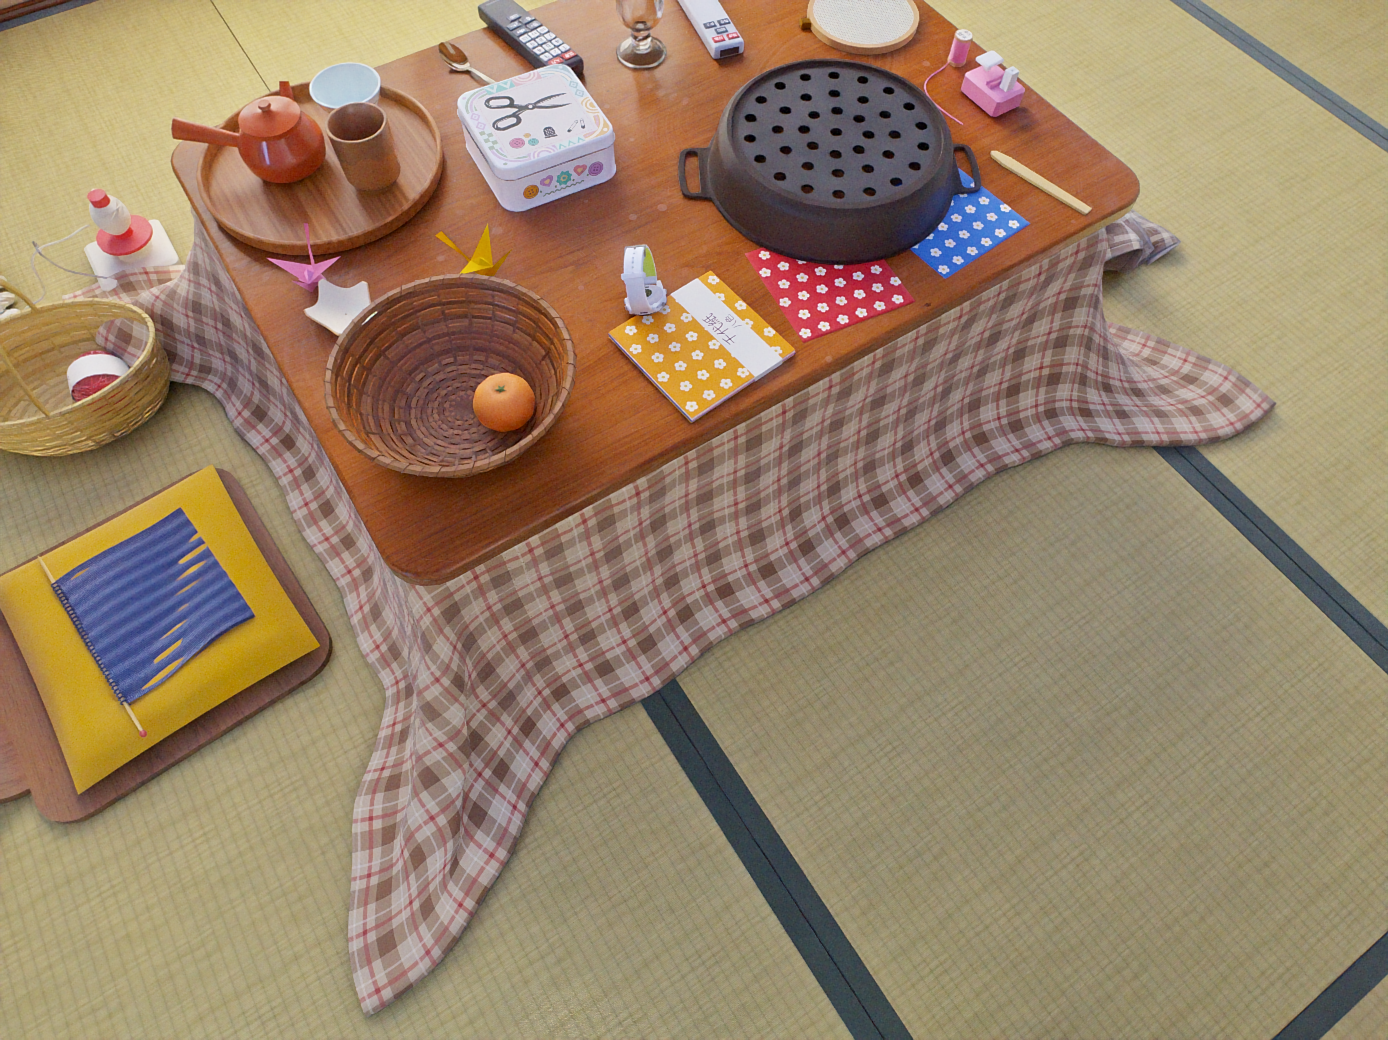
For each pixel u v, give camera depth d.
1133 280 1.613
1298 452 1.447
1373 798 1.194
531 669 1.180
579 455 0.966
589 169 1.132
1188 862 1.153
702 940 1.103
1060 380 1.415
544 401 0.977
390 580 1.101
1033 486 1.411
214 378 1.448
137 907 1.112
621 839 1.157
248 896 1.119
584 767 1.199
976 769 1.205
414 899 1.107
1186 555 1.358
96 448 1.419
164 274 1.543
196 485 1.330
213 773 1.188
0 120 1.767
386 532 0.920
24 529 1.352
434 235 1.112
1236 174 1.744
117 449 1.419
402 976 1.068
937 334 1.182
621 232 1.118
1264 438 1.459
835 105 1.142
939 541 1.363
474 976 1.081
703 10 1.296
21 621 1.227
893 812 1.177
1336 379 1.516
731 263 1.097
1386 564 1.356
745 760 1.206
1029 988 1.084
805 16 1.324
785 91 1.154
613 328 1.047
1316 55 1.917
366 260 1.091
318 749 1.205
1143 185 1.727
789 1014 1.067
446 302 1.001
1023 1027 1.064
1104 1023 1.067
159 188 1.687
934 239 1.119
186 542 1.283
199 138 1.097
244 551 1.285
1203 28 1.955
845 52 1.287
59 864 1.133
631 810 1.174
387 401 0.981
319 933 1.101
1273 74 1.886
